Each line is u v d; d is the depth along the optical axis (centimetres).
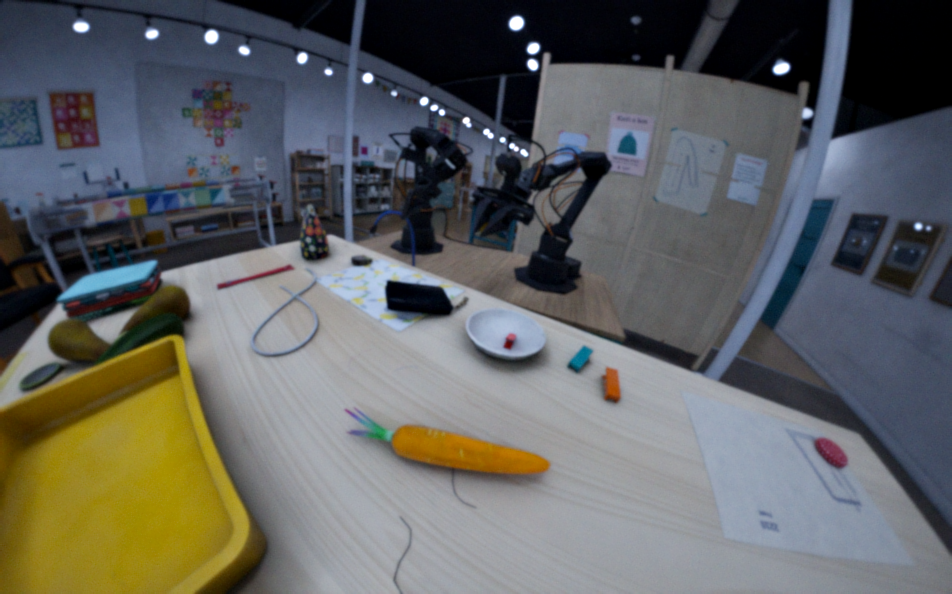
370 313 38.7
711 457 17.3
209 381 19.6
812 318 154.7
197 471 11.4
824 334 133.3
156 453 10.8
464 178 944.7
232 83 254.9
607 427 22.5
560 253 67.6
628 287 159.6
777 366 145.1
